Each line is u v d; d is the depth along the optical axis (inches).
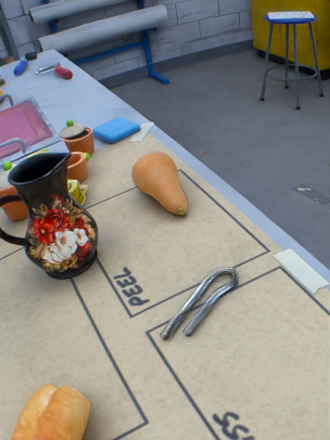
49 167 20.34
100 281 22.41
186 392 18.10
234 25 145.32
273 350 19.33
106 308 21.19
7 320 20.93
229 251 23.46
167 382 18.43
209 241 24.04
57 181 19.39
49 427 14.87
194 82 132.97
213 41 145.64
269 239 23.98
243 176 93.39
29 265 23.56
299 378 18.39
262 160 97.50
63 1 105.27
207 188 27.37
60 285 22.37
